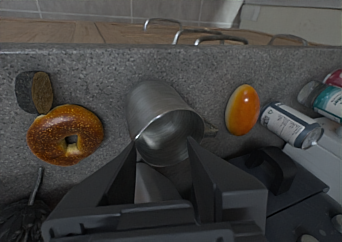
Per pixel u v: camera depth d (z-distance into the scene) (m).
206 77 0.317
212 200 0.090
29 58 0.208
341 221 0.313
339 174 0.430
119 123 0.300
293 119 0.360
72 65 0.228
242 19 1.271
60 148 0.259
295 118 0.360
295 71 0.400
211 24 1.218
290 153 0.535
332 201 0.362
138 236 0.060
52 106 0.246
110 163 0.112
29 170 0.284
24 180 0.291
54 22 0.731
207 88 0.331
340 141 0.431
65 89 0.240
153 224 0.066
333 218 0.324
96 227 0.074
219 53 0.301
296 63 0.387
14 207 0.272
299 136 0.346
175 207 0.073
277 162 0.346
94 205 0.076
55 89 0.236
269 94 0.409
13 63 0.205
